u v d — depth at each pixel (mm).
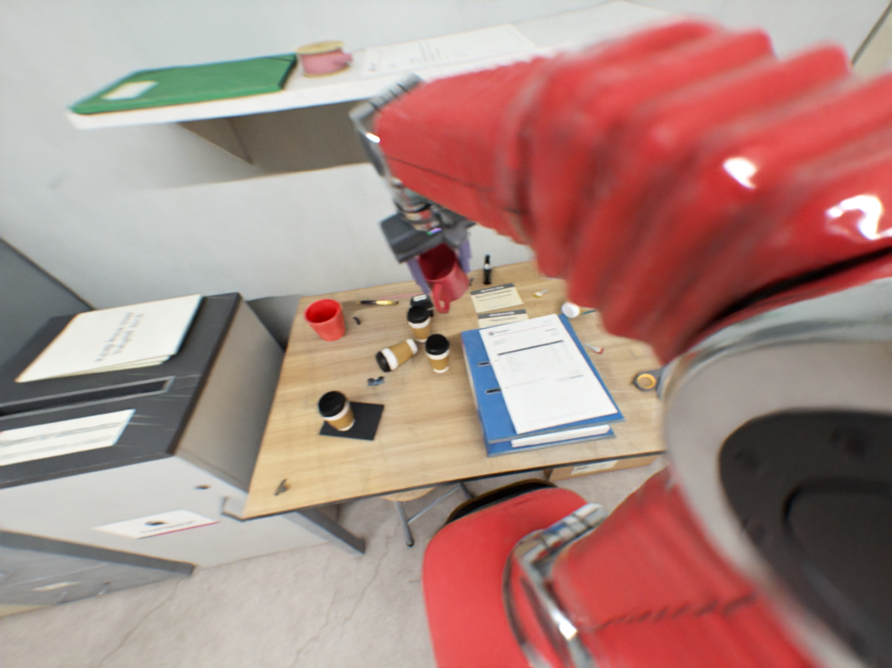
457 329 1000
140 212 930
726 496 89
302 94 577
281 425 851
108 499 771
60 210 910
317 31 707
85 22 676
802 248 69
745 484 82
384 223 454
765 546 85
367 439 792
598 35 576
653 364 854
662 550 149
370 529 1369
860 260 69
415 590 1231
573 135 105
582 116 101
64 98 751
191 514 907
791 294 66
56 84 735
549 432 687
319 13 690
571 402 721
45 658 1254
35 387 789
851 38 850
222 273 1091
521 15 727
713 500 95
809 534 74
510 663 484
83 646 1259
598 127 101
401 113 240
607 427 731
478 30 707
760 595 96
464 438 775
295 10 684
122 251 1006
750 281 78
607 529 196
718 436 85
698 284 90
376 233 1044
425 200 394
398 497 996
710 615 137
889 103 83
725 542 98
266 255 1060
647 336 114
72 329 881
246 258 1060
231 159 856
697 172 80
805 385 64
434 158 211
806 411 65
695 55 104
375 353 972
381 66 607
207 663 1183
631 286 106
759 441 75
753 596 117
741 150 76
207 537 1069
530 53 575
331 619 1209
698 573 129
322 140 844
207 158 850
